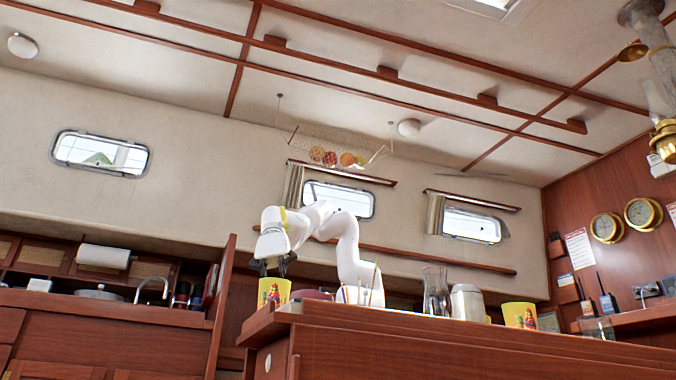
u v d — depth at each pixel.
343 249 1.643
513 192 2.786
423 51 1.879
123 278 2.223
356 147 2.569
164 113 2.306
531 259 2.653
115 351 1.643
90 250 2.081
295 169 2.256
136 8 1.702
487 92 2.079
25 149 2.055
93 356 1.615
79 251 2.064
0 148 2.026
